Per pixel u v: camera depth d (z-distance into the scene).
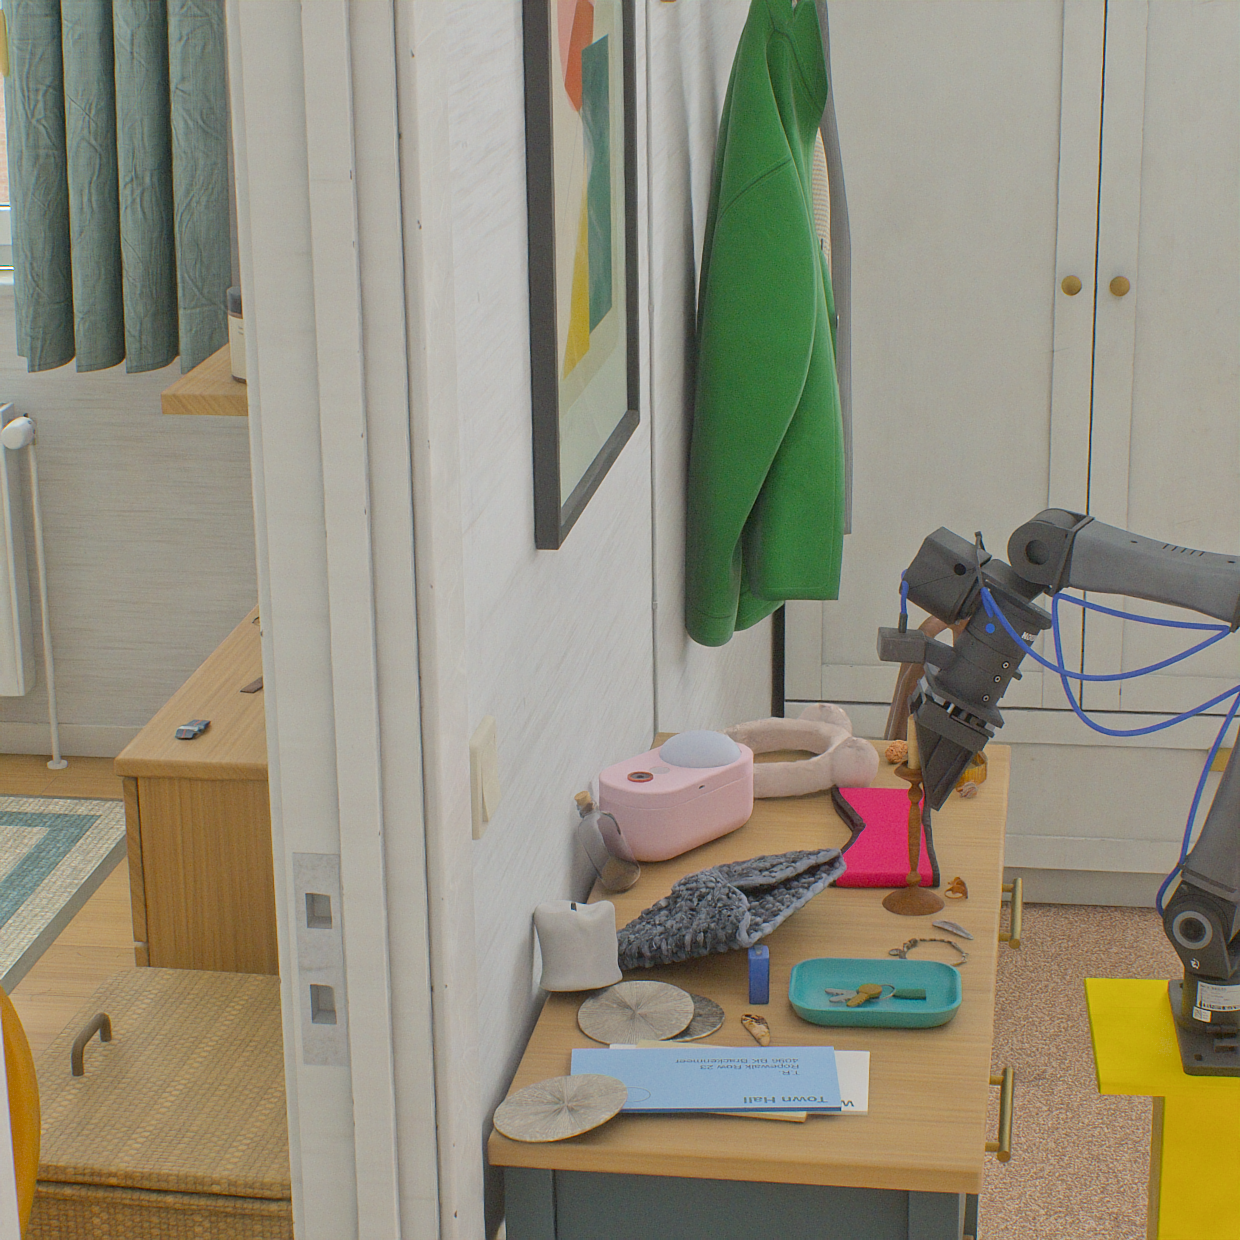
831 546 3.488
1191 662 4.583
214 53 4.913
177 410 2.365
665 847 2.835
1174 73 4.311
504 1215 2.474
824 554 3.489
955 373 4.498
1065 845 4.701
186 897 3.217
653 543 3.250
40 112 4.958
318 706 2.068
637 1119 2.335
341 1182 2.184
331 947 2.124
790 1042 2.467
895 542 4.595
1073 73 4.326
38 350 5.070
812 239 3.394
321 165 1.934
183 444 5.321
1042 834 4.708
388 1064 2.133
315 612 2.046
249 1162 2.691
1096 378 4.461
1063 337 4.449
